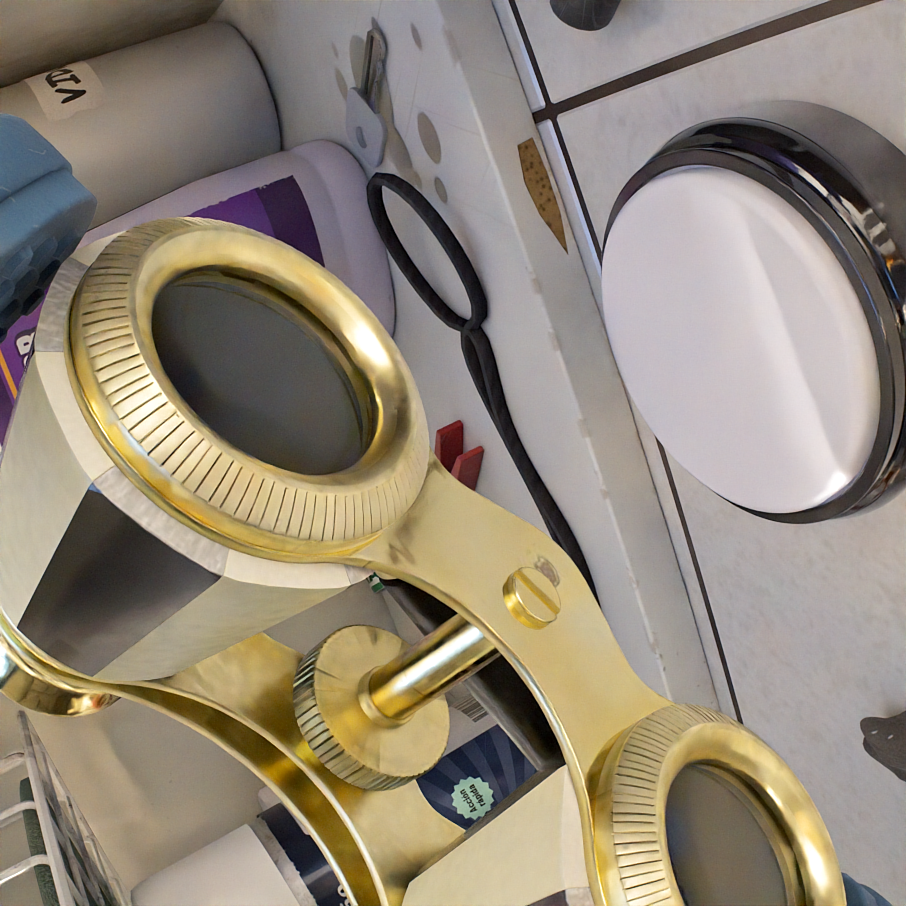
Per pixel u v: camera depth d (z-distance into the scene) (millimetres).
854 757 271
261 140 383
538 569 94
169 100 359
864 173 173
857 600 246
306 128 368
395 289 361
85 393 72
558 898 76
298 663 111
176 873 326
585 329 290
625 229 212
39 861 289
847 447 182
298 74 354
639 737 85
